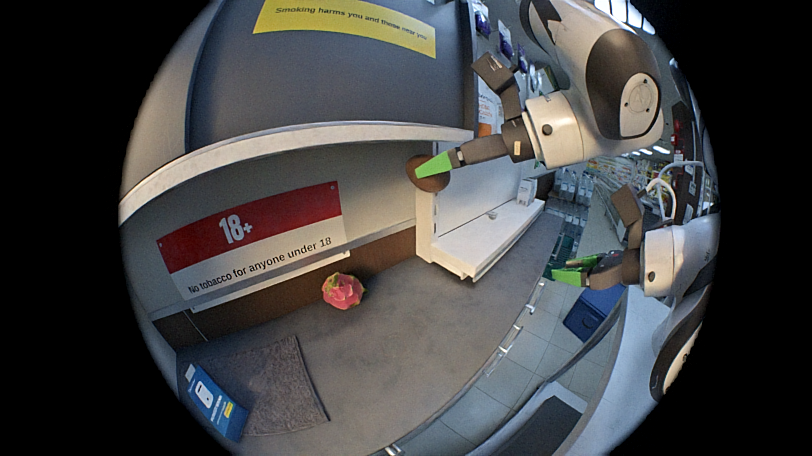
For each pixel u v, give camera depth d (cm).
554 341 93.8
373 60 15.4
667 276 5.6
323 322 30.7
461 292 40.2
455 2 17.6
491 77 15.7
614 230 249.1
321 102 13.9
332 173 31.9
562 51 7.3
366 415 15.3
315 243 32.8
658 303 18.4
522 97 70.7
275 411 10.7
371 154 36.3
